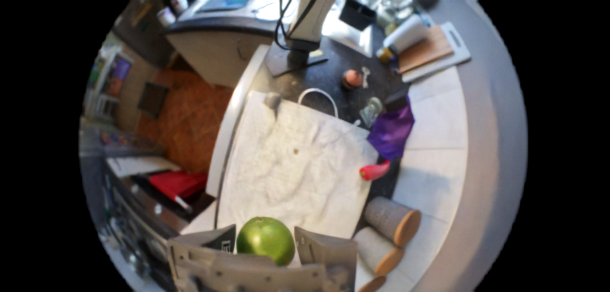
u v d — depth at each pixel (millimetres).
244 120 332
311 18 146
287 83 359
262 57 411
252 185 329
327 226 363
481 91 113
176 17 257
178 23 267
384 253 245
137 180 348
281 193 342
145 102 891
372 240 316
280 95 354
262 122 341
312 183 359
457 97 212
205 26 308
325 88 380
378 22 433
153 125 946
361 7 288
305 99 367
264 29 352
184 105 1058
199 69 743
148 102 915
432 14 215
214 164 370
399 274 213
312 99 371
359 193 386
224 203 311
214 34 385
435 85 306
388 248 254
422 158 338
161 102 943
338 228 369
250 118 335
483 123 120
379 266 222
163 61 876
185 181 607
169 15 198
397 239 231
